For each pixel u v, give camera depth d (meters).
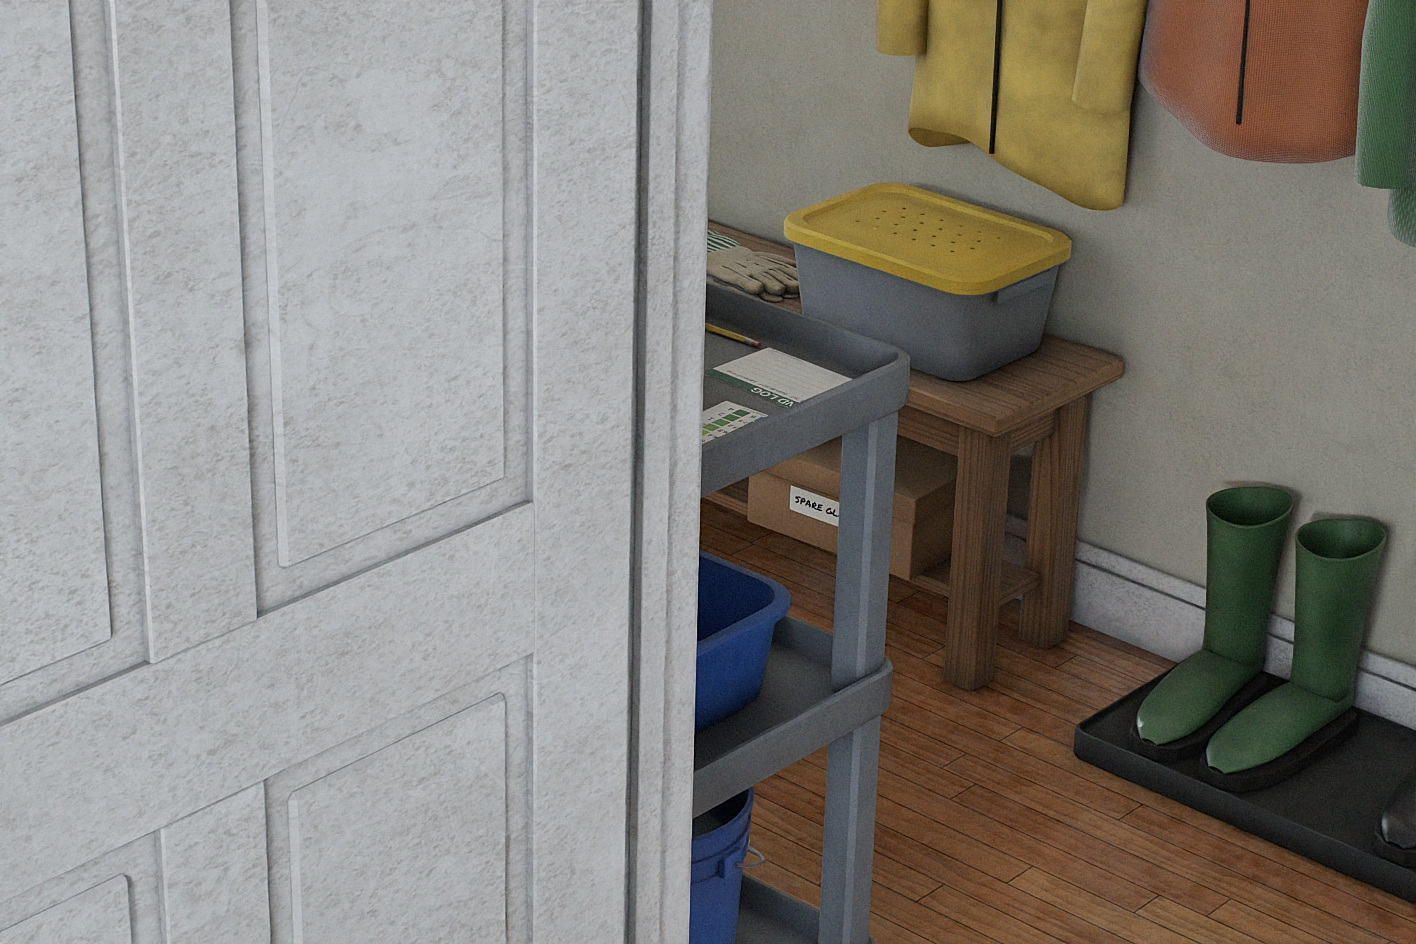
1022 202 4.329
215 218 2.101
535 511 2.456
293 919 2.392
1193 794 3.984
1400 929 3.741
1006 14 4.099
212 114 2.070
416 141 2.230
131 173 2.032
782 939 3.421
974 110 4.196
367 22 2.157
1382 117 3.721
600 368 2.463
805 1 4.494
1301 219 4.017
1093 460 4.382
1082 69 4.010
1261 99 3.865
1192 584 4.317
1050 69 4.084
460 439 2.365
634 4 2.362
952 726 4.180
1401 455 4.021
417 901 2.495
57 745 2.136
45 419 2.043
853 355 3.109
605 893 2.686
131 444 2.116
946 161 4.402
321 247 2.189
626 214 2.430
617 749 2.635
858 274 4.186
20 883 2.149
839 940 3.323
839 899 3.303
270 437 2.216
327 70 2.142
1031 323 4.213
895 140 4.456
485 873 2.552
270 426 2.213
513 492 2.441
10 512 2.044
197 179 2.078
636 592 2.649
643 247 2.513
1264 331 4.111
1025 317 4.194
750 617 3.113
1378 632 4.132
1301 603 4.002
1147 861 3.871
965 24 4.159
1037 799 4.006
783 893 3.442
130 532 2.140
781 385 3.068
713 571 3.233
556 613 2.515
